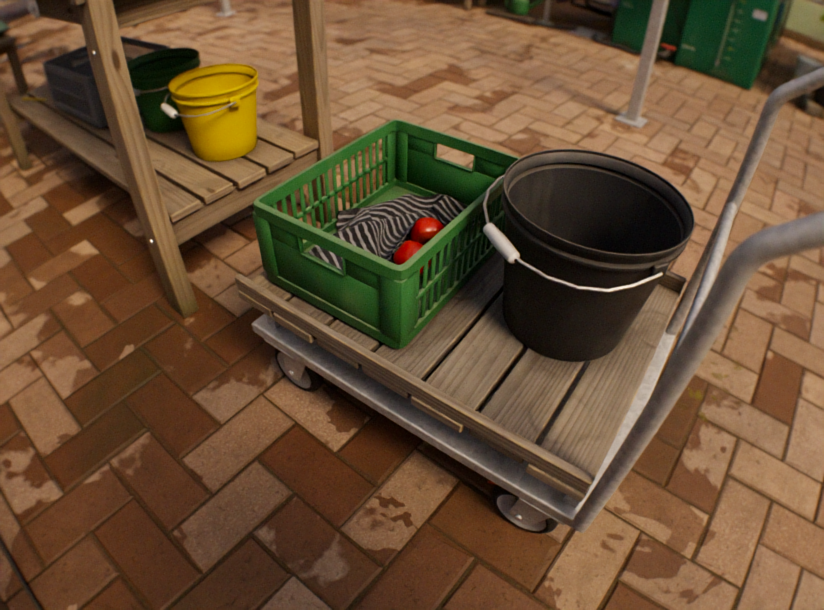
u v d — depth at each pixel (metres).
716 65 2.706
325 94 1.270
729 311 0.394
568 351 0.787
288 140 1.336
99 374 1.112
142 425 1.017
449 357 0.813
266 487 0.931
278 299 0.858
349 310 0.832
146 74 1.236
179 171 1.221
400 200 1.059
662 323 0.873
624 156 1.916
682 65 2.843
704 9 2.570
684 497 0.915
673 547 0.842
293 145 1.314
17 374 1.094
